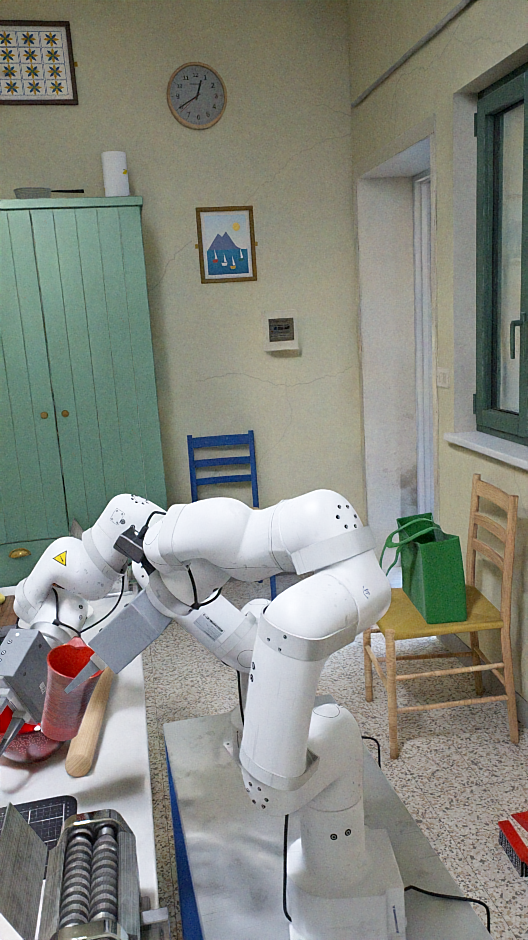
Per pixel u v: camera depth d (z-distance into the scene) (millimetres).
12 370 3473
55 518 3641
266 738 796
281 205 4001
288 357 4166
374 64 3577
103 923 761
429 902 989
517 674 2761
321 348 4191
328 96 3939
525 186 2532
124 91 3756
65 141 3750
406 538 2731
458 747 2626
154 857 1053
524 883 2015
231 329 4078
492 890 1997
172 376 4068
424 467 4301
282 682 767
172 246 3938
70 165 3774
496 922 1898
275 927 964
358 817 924
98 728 1333
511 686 2581
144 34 3724
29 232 3373
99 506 3669
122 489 3674
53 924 790
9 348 3452
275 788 808
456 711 2852
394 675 2512
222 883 1042
